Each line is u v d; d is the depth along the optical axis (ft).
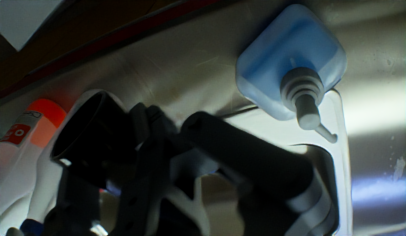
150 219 0.277
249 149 0.274
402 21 1.006
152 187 0.307
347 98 1.304
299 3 1.129
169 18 1.768
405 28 1.017
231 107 1.502
